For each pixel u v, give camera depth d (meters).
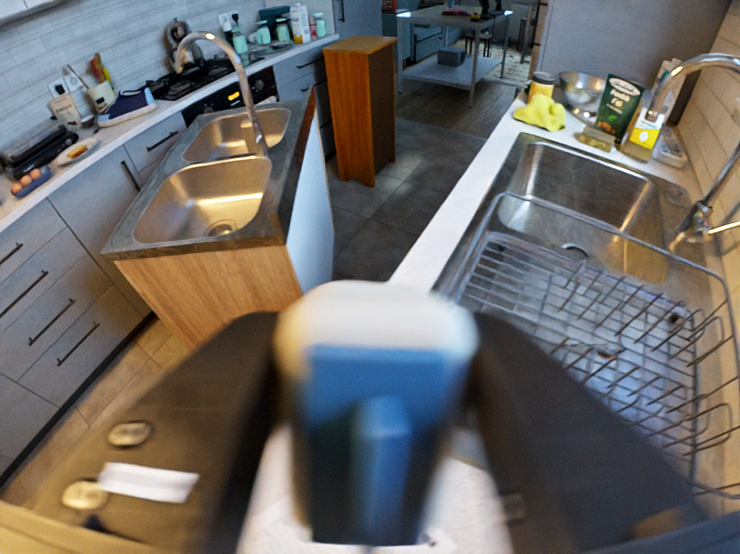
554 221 0.870
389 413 0.065
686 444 0.317
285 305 0.893
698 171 0.731
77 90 1.243
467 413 0.091
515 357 0.079
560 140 0.841
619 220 0.826
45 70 1.076
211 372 0.074
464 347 0.084
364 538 0.060
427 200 2.119
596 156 0.781
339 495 0.076
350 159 2.141
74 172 0.975
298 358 0.081
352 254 1.843
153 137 1.224
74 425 1.223
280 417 0.090
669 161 0.761
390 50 1.787
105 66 1.309
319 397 0.074
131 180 1.212
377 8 2.115
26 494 0.993
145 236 0.811
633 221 0.784
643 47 0.869
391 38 1.730
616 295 0.500
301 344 0.081
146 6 1.331
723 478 0.287
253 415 0.070
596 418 0.060
